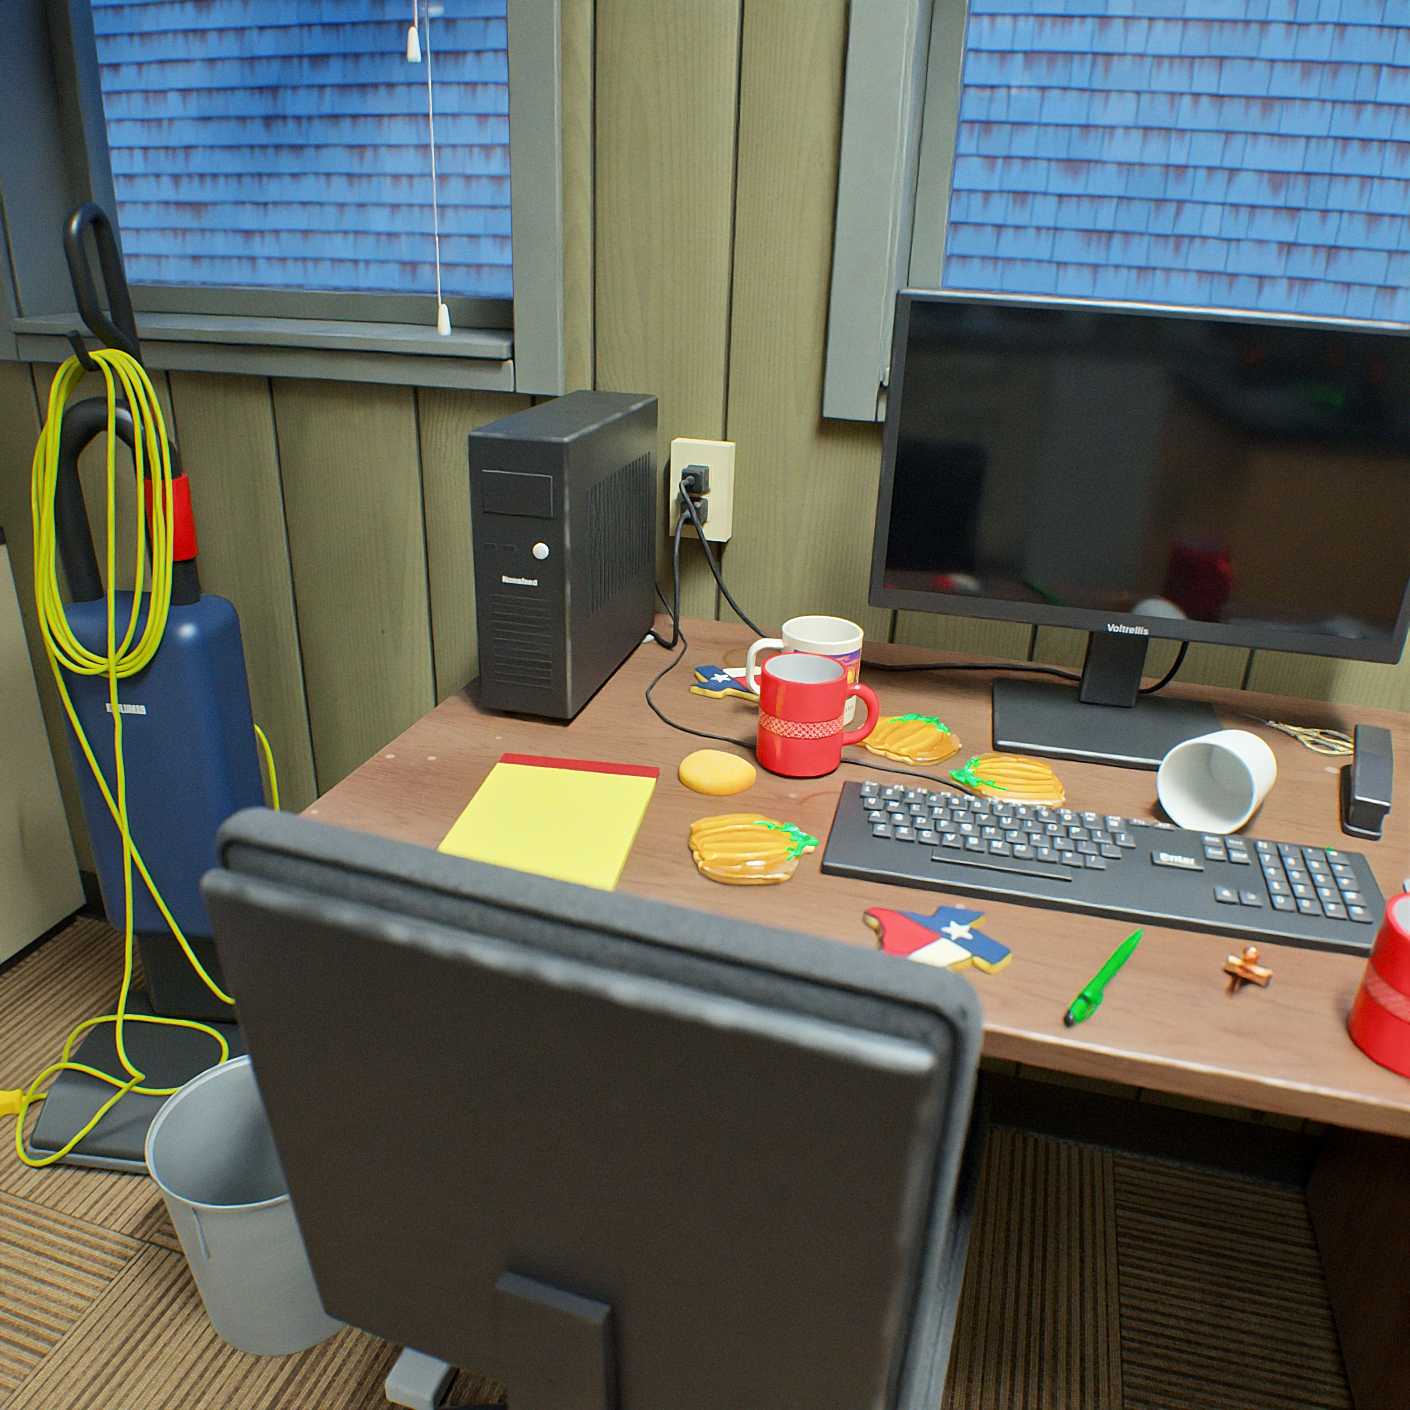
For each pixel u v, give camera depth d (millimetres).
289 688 1671
